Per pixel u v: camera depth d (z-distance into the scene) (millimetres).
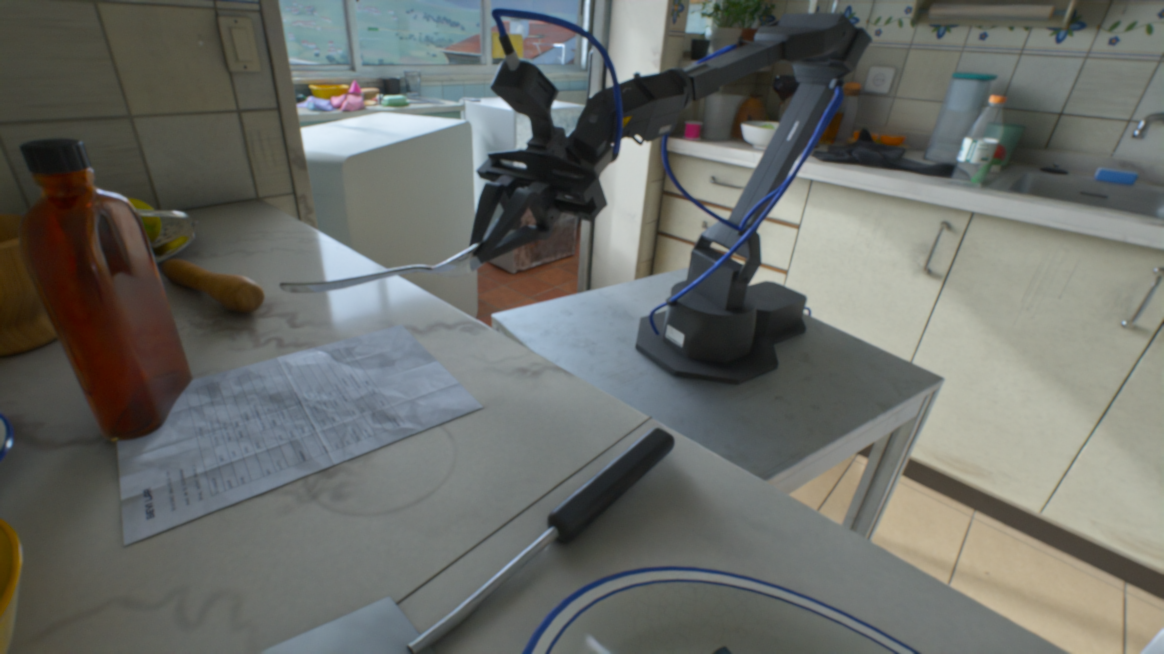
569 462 417
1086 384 1290
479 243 506
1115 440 1286
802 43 617
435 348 555
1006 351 1379
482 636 295
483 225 518
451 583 322
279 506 366
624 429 455
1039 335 1323
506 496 384
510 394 491
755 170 742
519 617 305
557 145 527
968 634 309
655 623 289
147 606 301
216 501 367
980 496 1586
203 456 403
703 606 295
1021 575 1412
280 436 427
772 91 2124
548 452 426
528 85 467
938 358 1492
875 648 275
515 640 293
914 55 1783
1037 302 1306
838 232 1569
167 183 876
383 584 319
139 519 351
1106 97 1517
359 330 581
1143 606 1349
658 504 384
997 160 1511
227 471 391
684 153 1784
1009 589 1374
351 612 303
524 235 518
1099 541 1385
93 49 759
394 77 2786
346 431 435
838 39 619
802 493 1635
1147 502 1281
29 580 311
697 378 741
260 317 595
